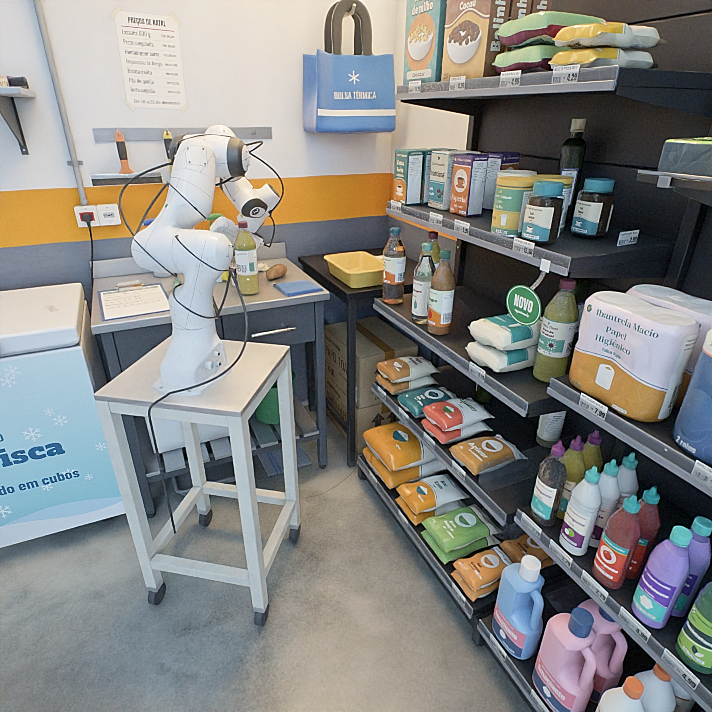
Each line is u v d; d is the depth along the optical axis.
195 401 1.225
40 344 1.511
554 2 1.321
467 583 1.450
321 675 1.416
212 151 1.263
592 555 1.122
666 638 0.945
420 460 1.860
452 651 1.480
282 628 1.544
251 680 1.402
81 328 1.694
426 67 1.365
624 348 0.916
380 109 1.999
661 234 1.173
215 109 1.938
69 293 1.799
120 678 1.406
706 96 0.976
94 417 1.680
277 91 2.004
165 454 1.985
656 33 0.938
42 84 1.689
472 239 1.270
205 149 1.242
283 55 1.959
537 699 1.220
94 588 1.672
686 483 1.232
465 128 1.802
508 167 1.431
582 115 1.307
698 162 0.815
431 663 1.448
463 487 1.911
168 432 1.966
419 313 1.545
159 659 1.455
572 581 1.528
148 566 1.530
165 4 1.738
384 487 1.910
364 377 2.150
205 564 1.511
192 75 1.859
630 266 1.095
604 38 0.903
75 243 1.929
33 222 1.843
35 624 1.553
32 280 1.920
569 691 1.128
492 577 1.445
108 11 1.681
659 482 1.300
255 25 1.877
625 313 0.908
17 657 1.459
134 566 1.753
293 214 2.244
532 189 1.134
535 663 1.240
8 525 1.712
